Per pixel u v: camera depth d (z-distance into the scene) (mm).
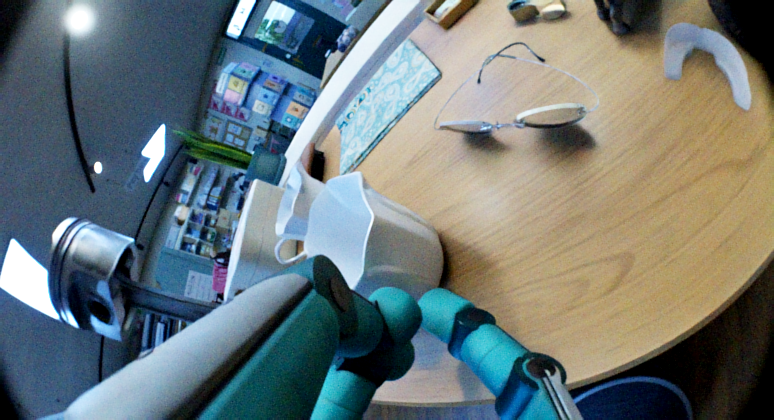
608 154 89
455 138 193
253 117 3958
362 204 173
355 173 141
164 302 137
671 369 246
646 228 67
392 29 361
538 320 103
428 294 103
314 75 3509
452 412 874
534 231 120
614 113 86
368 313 59
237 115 3764
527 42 145
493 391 57
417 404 145
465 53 209
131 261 130
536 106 134
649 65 60
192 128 3666
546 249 112
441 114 216
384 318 72
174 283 1188
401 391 158
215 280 949
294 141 758
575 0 101
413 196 217
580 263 94
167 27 1145
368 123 337
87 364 748
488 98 172
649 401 197
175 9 1067
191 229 3627
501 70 165
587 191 98
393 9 412
